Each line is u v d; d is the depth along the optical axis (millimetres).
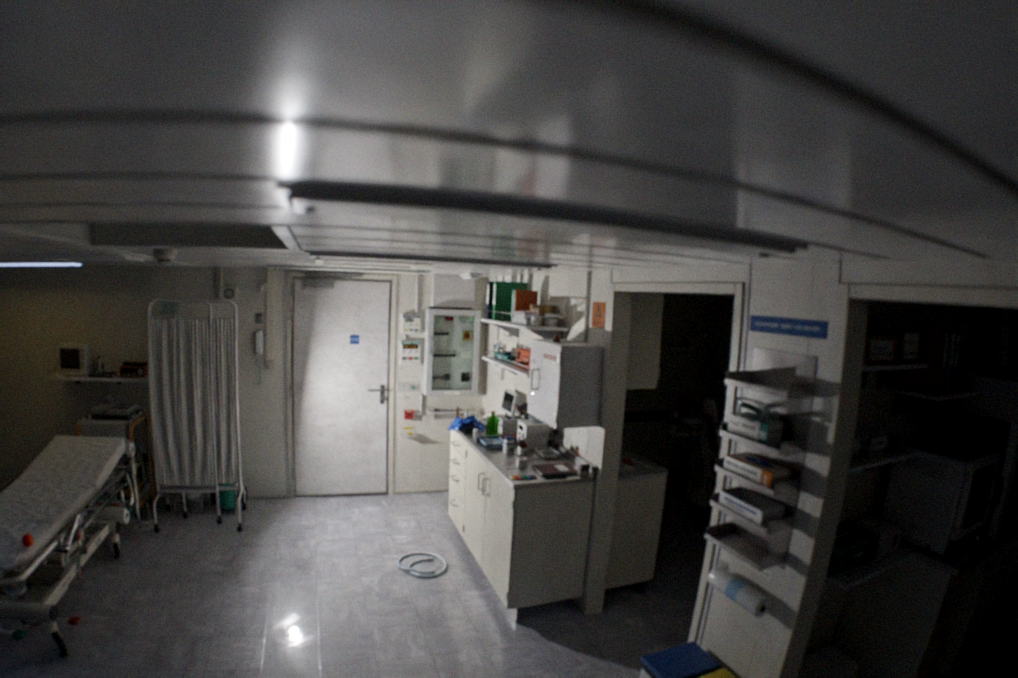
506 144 590
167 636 2394
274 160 663
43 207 929
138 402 4089
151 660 2171
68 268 3784
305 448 4595
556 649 2645
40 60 294
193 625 2541
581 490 2935
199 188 837
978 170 445
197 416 3757
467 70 378
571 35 312
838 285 1465
